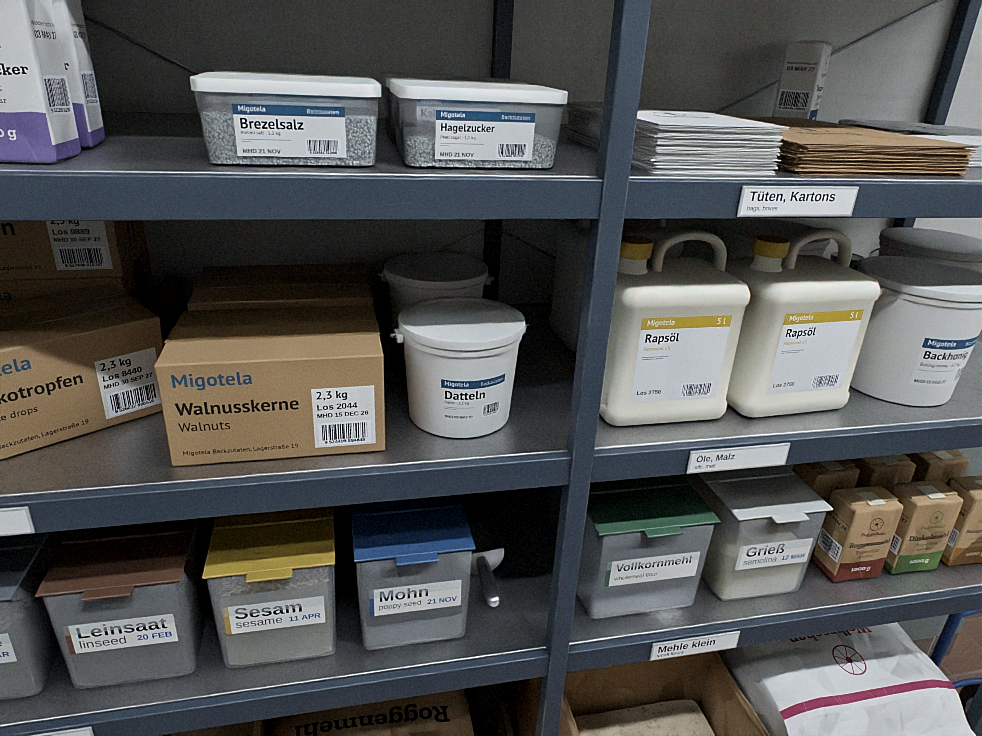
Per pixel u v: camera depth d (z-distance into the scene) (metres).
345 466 0.865
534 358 1.195
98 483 0.809
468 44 1.226
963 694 2.092
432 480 0.879
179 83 1.155
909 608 1.212
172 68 1.143
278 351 0.835
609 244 0.790
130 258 1.101
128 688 0.975
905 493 1.226
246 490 0.827
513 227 1.387
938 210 0.873
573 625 1.121
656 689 1.557
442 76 0.986
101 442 0.889
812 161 0.856
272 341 0.861
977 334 1.056
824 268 1.020
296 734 1.362
